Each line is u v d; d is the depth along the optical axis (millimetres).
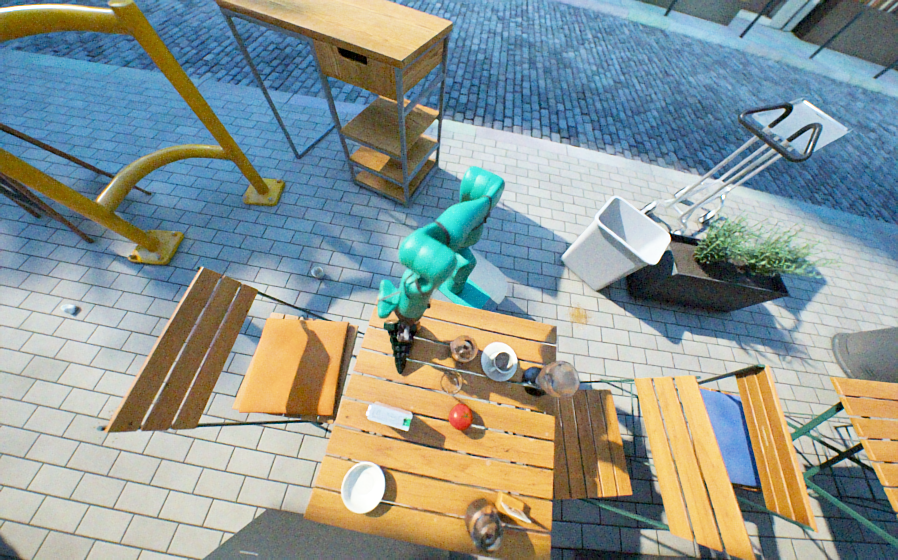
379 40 1060
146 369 581
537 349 798
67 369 1174
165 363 614
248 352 1319
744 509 1227
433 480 616
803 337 1755
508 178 2131
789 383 1577
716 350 1630
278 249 1609
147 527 966
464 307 835
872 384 868
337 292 1528
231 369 1272
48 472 997
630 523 1159
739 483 874
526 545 574
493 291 1325
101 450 1055
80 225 1521
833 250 2244
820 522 1229
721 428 952
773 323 1781
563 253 1847
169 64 1017
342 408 665
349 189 1892
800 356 1680
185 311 662
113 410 1127
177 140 1932
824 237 2314
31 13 824
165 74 1039
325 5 1172
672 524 667
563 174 2238
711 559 1099
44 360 1177
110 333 1271
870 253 2296
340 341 954
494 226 1885
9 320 1233
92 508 967
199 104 1178
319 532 936
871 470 1010
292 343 927
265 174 1872
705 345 1638
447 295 1277
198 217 1646
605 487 855
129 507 985
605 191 2205
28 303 1282
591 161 2372
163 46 978
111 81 2174
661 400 774
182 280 1446
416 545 960
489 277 1359
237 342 1334
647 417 792
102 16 861
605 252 1462
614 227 1601
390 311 542
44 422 1070
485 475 632
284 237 1653
